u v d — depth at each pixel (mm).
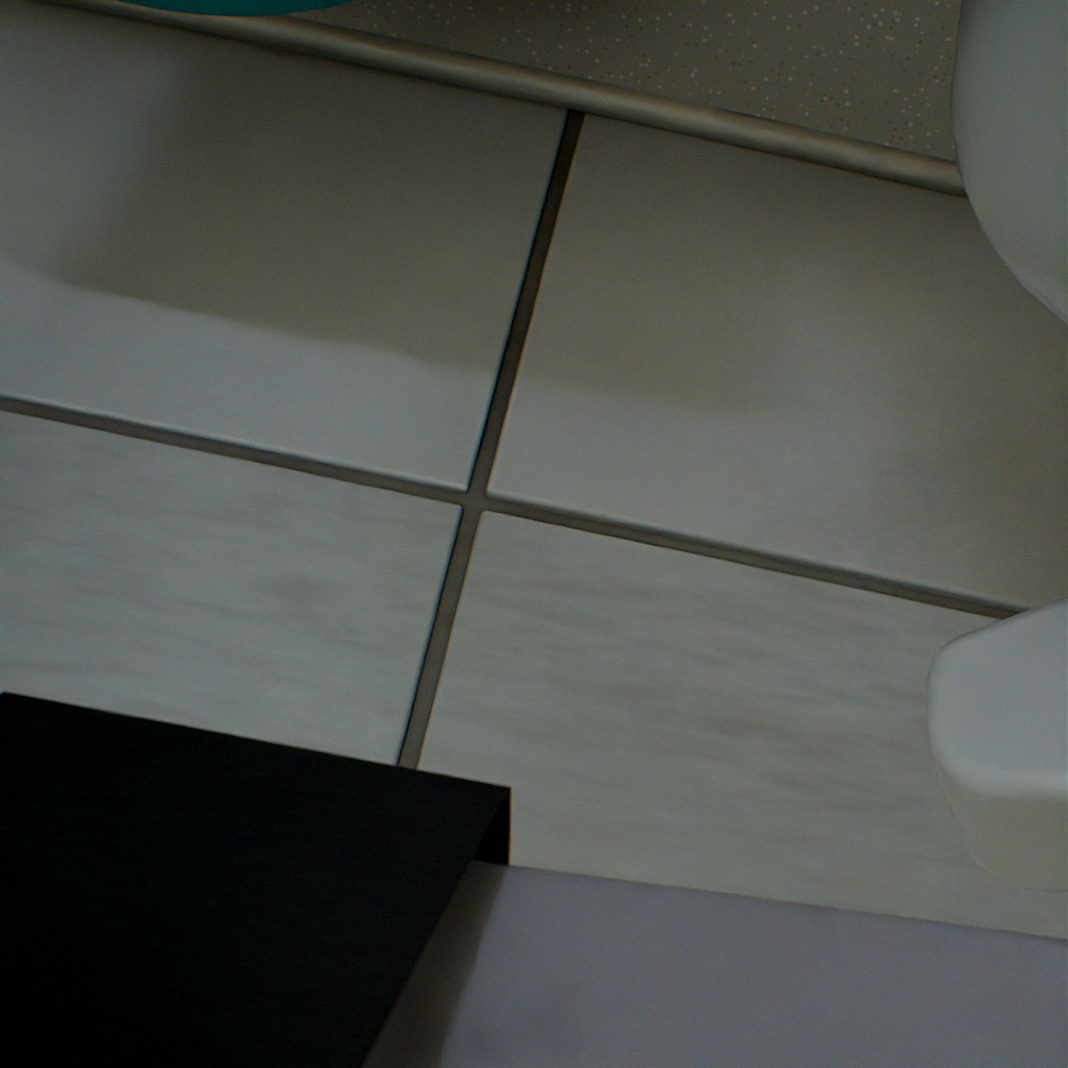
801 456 496
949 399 512
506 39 527
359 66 533
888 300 524
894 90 528
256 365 483
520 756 446
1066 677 307
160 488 463
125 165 505
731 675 465
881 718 466
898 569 485
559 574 470
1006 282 534
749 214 530
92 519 456
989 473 503
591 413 491
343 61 533
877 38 517
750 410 500
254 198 506
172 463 466
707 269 519
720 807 449
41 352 474
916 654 476
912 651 476
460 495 477
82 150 505
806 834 449
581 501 479
